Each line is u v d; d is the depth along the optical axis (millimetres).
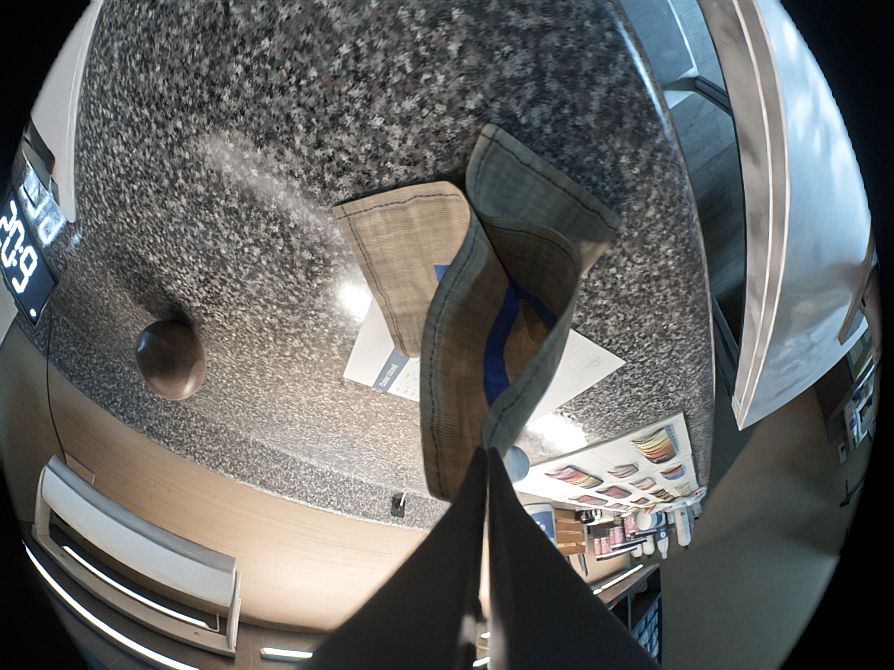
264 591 354
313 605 396
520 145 100
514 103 89
